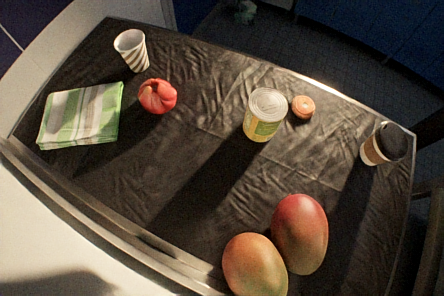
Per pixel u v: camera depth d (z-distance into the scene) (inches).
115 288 9.35
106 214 16.98
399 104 62.25
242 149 18.92
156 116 20.05
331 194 17.48
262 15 75.29
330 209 17.03
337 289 14.67
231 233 16.52
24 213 10.61
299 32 72.31
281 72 21.86
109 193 17.55
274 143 19.11
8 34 16.19
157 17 39.69
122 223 16.75
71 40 24.58
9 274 5.27
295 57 67.77
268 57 67.50
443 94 64.87
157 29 24.26
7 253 6.20
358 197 17.32
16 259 6.31
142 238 16.37
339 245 15.95
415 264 19.41
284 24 73.67
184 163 18.50
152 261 12.98
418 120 60.21
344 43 71.24
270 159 18.60
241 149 18.92
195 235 16.47
